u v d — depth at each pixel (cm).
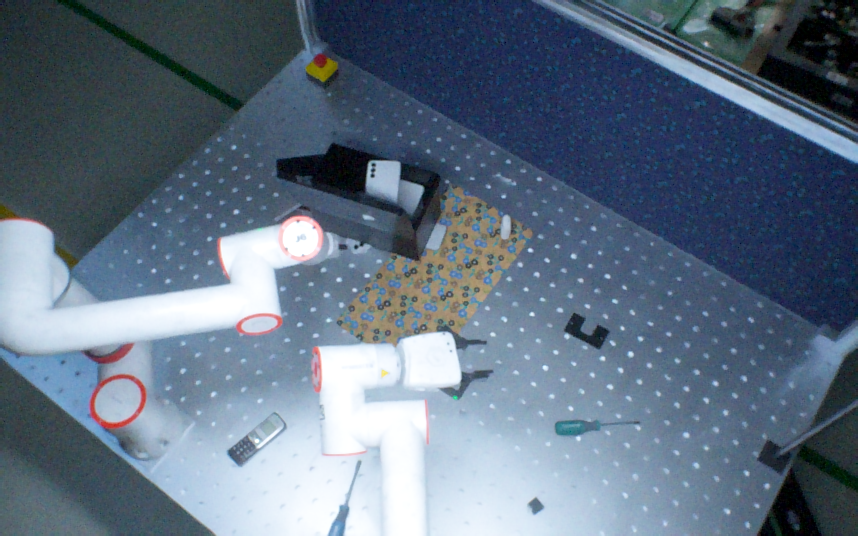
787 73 231.0
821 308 188.4
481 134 220.9
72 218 307.5
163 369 189.0
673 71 160.7
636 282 200.6
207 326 134.6
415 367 138.8
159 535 251.5
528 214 210.1
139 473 260.8
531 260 203.5
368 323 194.6
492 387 187.2
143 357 170.1
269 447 180.1
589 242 206.1
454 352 142.4
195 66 344.7
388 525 119.4
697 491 175.8
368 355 135.9
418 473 126.0
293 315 195.9
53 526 252.7
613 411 184.5
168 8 361.2
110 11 360.1
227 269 140.1
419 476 125.7
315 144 220.8
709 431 182.3
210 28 355.4
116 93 337.3
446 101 219.1
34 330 127.1
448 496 175.1
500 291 199.2
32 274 131.3
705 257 201.0
